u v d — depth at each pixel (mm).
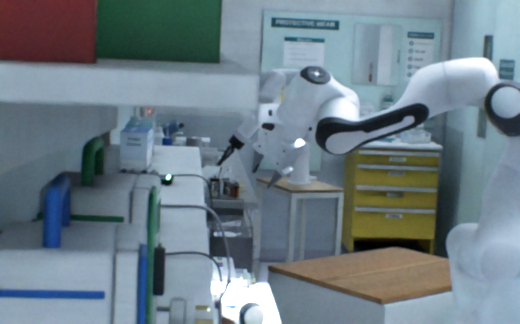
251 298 3169
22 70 687
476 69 2344
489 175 6512
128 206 1100
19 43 752
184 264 1626
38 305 782
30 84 688
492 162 6459
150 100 695
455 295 2362
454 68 2357
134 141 2650
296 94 2409
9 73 686
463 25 7469
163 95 696
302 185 5448
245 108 701
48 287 781
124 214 1100
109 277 786
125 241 831
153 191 1110
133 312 791
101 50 905
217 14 909
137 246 816
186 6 906
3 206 1494
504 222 2277
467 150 7037
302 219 5780
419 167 7306
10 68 686
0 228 1476
